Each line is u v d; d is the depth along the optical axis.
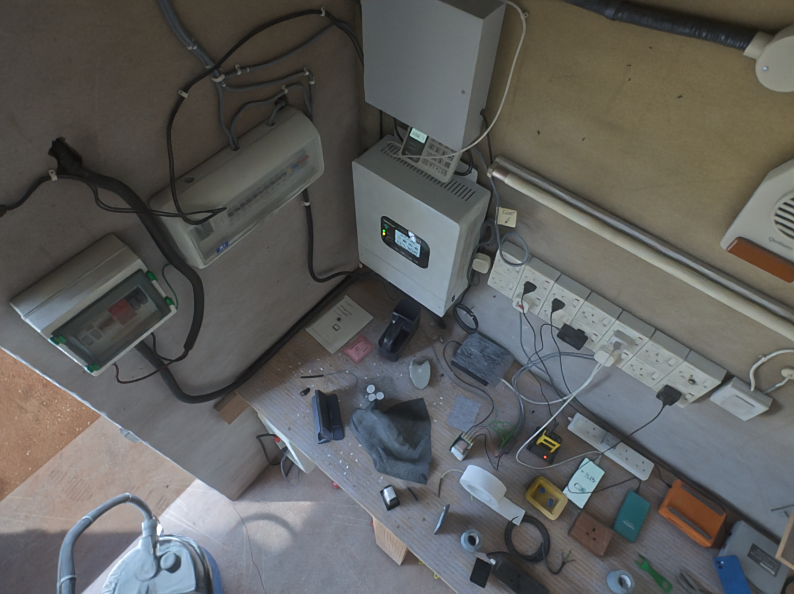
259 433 2.131
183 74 0.913
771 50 0.682
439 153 1.228
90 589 2.163
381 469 1.558
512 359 1.740
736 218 0.883
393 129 1.359
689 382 1.210
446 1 0.906
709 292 0.991
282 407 1.668
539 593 1.370
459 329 1.833
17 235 0.838
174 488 2.383
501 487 1.435
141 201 0.933
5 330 0.918
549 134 1.044
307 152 1.166
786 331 0.941
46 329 0.868
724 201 0.899
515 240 1.340
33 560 2.220
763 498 1.391
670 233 1.016
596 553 1.425
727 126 0.813
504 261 1.343
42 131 0.778
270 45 1.030
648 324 1.228
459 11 0.896
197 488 2.384
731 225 0.897
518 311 1.553
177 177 1.030
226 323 1.468
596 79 0.901
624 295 1.214
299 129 1.130
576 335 1.345
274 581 2.186
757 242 0.867
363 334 1.817
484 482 1.424
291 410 1.663
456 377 1.732
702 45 0.761
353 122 1.408
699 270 1.006
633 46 0.825
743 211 0.848
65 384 1.107
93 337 0.984
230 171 1.049
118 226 0.984
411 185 1.253
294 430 1.627
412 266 1.465
